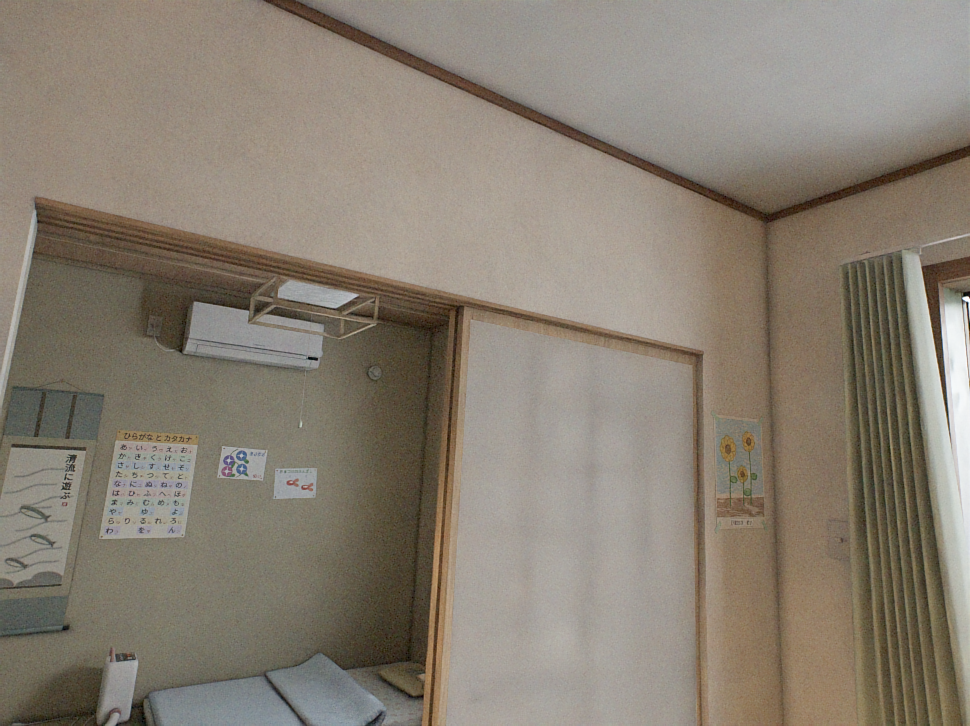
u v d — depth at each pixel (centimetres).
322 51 156.6
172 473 388.2
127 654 353.7
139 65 132.7
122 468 374.1
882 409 199.7
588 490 191.0
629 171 215.7
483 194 179.2
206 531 394.9
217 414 406.7
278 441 425.9
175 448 390.8
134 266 378.6
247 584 404.4
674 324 219.1
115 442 373.8
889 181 220.0
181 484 390.2
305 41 154.4
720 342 232.3
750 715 215.2
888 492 195.3
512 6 150.7
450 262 170.0
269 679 390.1
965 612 177.4
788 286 246.8
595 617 186.3
